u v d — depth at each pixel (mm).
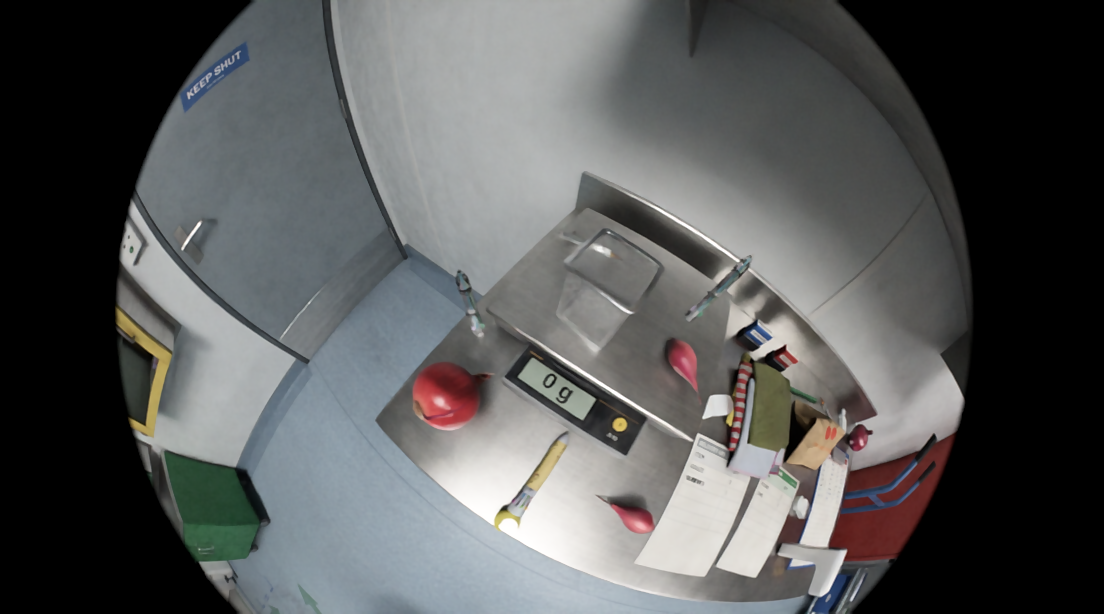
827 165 141
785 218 250
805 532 159
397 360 1149
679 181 340
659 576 183
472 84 377
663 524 226
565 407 267
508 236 748
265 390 759
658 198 389
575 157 421
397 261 1414
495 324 355
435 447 264
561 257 354
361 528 679
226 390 480
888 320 141
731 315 401
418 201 911
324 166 662
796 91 105
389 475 861
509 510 223
